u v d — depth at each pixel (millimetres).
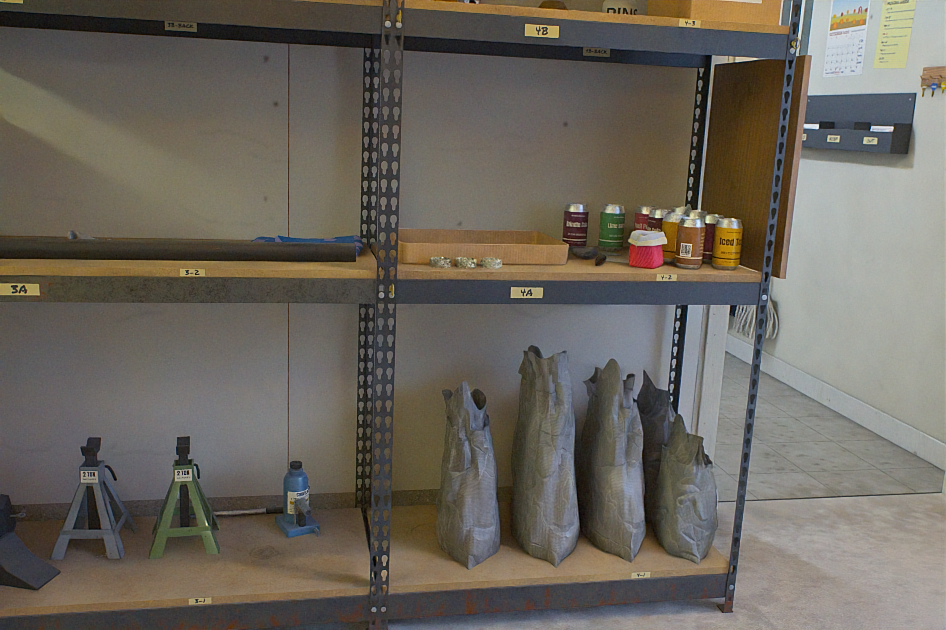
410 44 2368
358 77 2414
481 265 2115
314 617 2161
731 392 4365
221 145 2383
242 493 2597
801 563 2675
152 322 2446
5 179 2300
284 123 2402
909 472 3429
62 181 2327
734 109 2429
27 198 2319
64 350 2417
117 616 2066
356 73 2411
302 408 2578
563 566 2323
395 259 2011
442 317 2601
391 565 2288
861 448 3668
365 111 2436
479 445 2290
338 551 2348
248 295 1969
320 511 2577
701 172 2659
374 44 2351
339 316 2542
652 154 2618
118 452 2503
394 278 2020
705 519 2357
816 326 4316
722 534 2843
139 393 2480
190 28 2257
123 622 2072
